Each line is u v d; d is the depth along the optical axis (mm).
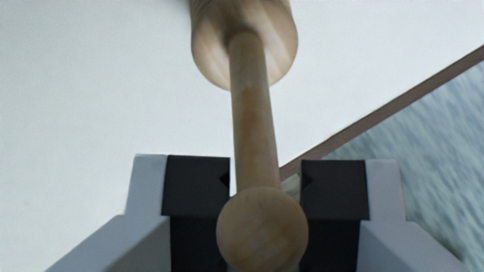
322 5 273
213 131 284
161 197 191
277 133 284
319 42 276
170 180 194
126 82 281
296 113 282
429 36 275
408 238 180
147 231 184
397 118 1080
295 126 283
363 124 284
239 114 210
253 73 226
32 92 283
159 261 189
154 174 196
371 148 1090
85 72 281
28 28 277
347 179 193
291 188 1106
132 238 182
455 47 276
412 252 178
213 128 284
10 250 297
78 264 177
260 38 248
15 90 283
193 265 192
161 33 277
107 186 290
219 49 250
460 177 1097
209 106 282
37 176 290
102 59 279
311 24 275
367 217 185
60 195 291
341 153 1093
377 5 273
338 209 187
